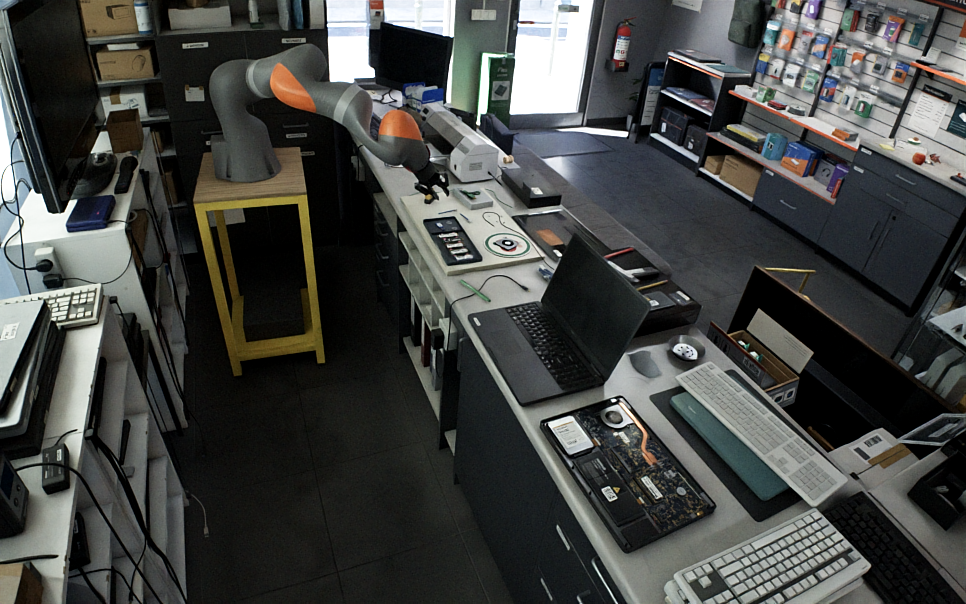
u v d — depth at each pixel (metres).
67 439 1.061
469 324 1.581
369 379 2.610
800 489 1.150
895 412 1.934
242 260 3.339
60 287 1.713
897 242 3.388
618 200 4.469
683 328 1.643
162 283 2.396
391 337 2.869
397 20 10.343
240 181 2.158
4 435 0.961
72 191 1.760
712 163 4.855
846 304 3.478
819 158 4.091
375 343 2.821
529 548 1.519
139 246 1.976
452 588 1.834
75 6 2.003
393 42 3.035
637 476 1.173
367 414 2.434
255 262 3.332
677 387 1.428
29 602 0.715
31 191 1.907
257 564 1.833
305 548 1.902
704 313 3.270
